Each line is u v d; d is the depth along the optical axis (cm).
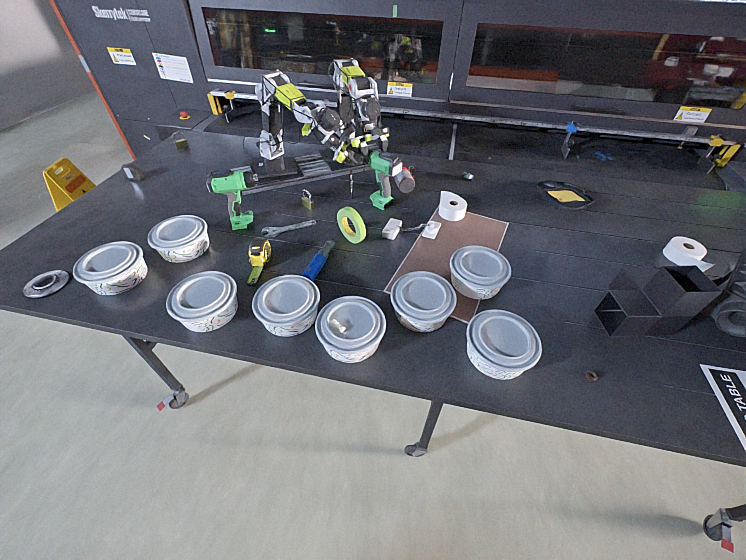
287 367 91.4
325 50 246.8
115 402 175.1
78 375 185.2
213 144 178.4
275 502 145.7
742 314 95.8
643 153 177.9
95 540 136.0
